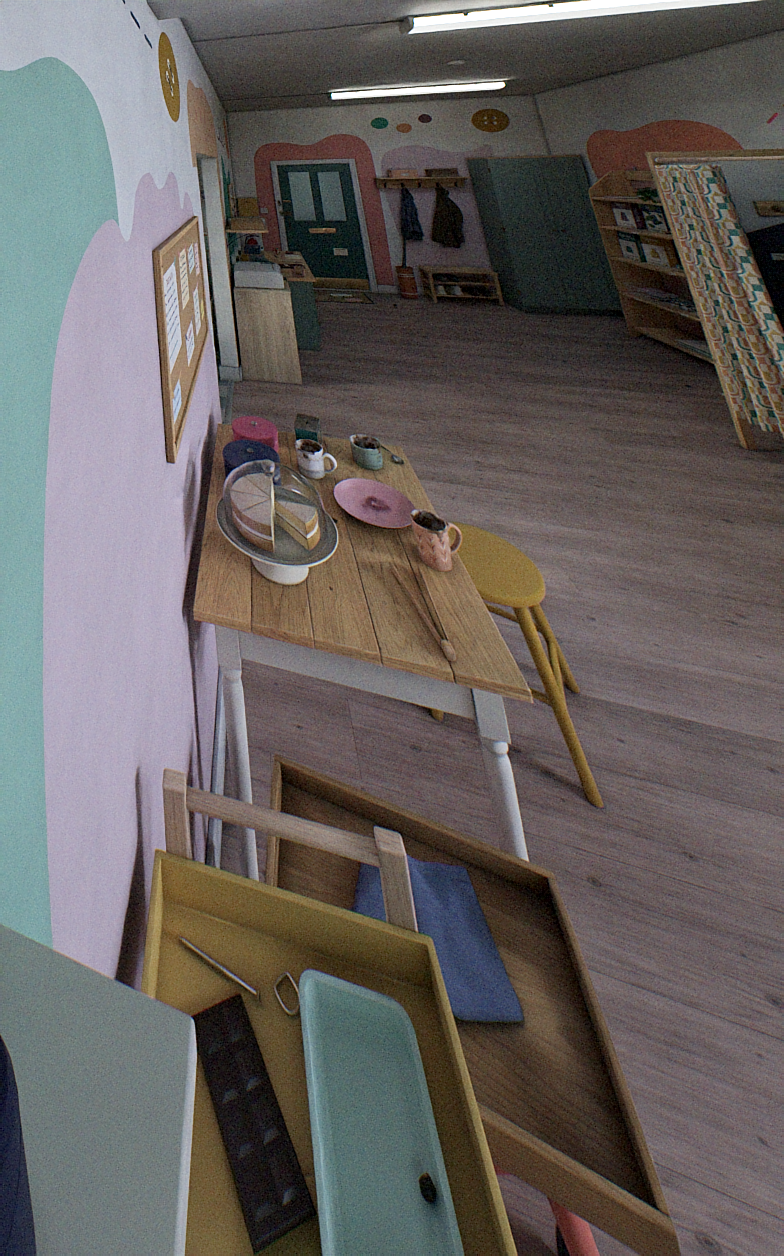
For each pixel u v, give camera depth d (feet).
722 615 5.161
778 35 9.791
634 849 3.433
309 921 1.942
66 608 1.782
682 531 6.329
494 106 18.585
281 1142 1.525
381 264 18.547
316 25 8.583
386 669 3.125
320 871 2.593
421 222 18.459
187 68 8.176
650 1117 2.474
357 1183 1.477
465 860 2.616
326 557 3.458
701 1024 2.735
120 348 2.779
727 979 2.882
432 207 18.460
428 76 13.967
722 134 11.201
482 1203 1.448
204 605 3.418
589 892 3.238
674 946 3.008
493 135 18.385
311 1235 1.411
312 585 3.558
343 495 4.457
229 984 1.848
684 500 6.897
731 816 3.592
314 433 5.221
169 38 6.426
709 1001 2.809
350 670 3.176
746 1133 2.428
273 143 20.718
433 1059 1.683
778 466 7.593
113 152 3.132
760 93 10.268
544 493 7.116
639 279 13.447
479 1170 1.493
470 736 4.133
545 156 16.284
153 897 1.985
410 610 3.340
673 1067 2.608
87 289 2.383
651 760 3.937
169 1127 0.807
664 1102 2.513
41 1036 0.895
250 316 11.469
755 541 6.135
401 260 18.381
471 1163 1.506
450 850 2.645
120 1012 0.919
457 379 10.912
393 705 4.384
